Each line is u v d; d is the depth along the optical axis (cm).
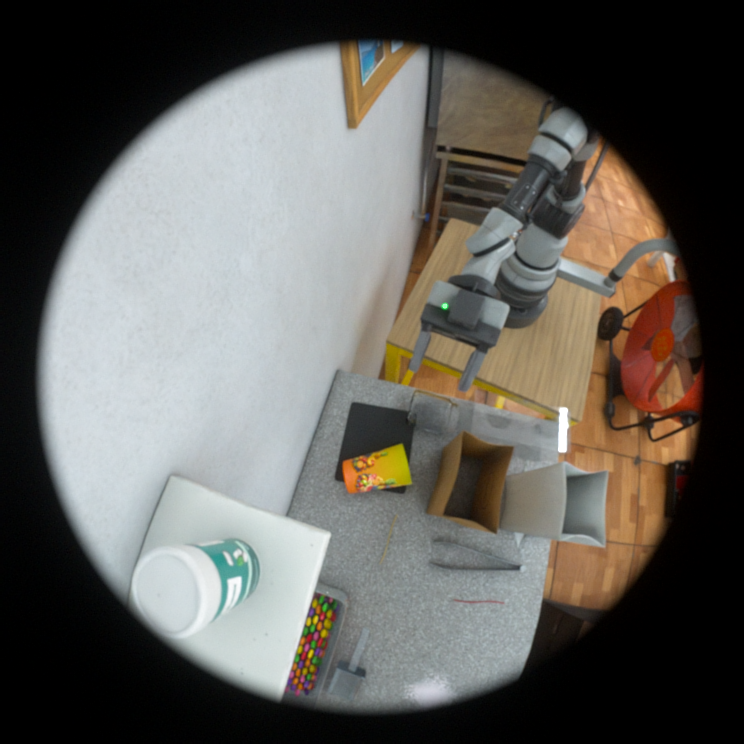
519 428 64.2
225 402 31.0
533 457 61.5
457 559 54.6
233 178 23.5
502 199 140.7
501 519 57.0
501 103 94.4
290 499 60.2
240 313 30.0
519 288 62.5
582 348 69.7
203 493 23.7
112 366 17.3
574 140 26.6
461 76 89.6
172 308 21.2
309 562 21.4
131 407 19.4
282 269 36.1
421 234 206.1
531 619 49.0
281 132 27.8
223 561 16.8
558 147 27.3
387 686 45.7
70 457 15.0
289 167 31.3
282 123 27.4
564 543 125.0
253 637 19.2
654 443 139.7
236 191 24.4
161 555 14.4
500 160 116.7
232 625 19.6
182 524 22.7
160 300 19.9
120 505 19.5
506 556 54.1
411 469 61.9
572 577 118.6
